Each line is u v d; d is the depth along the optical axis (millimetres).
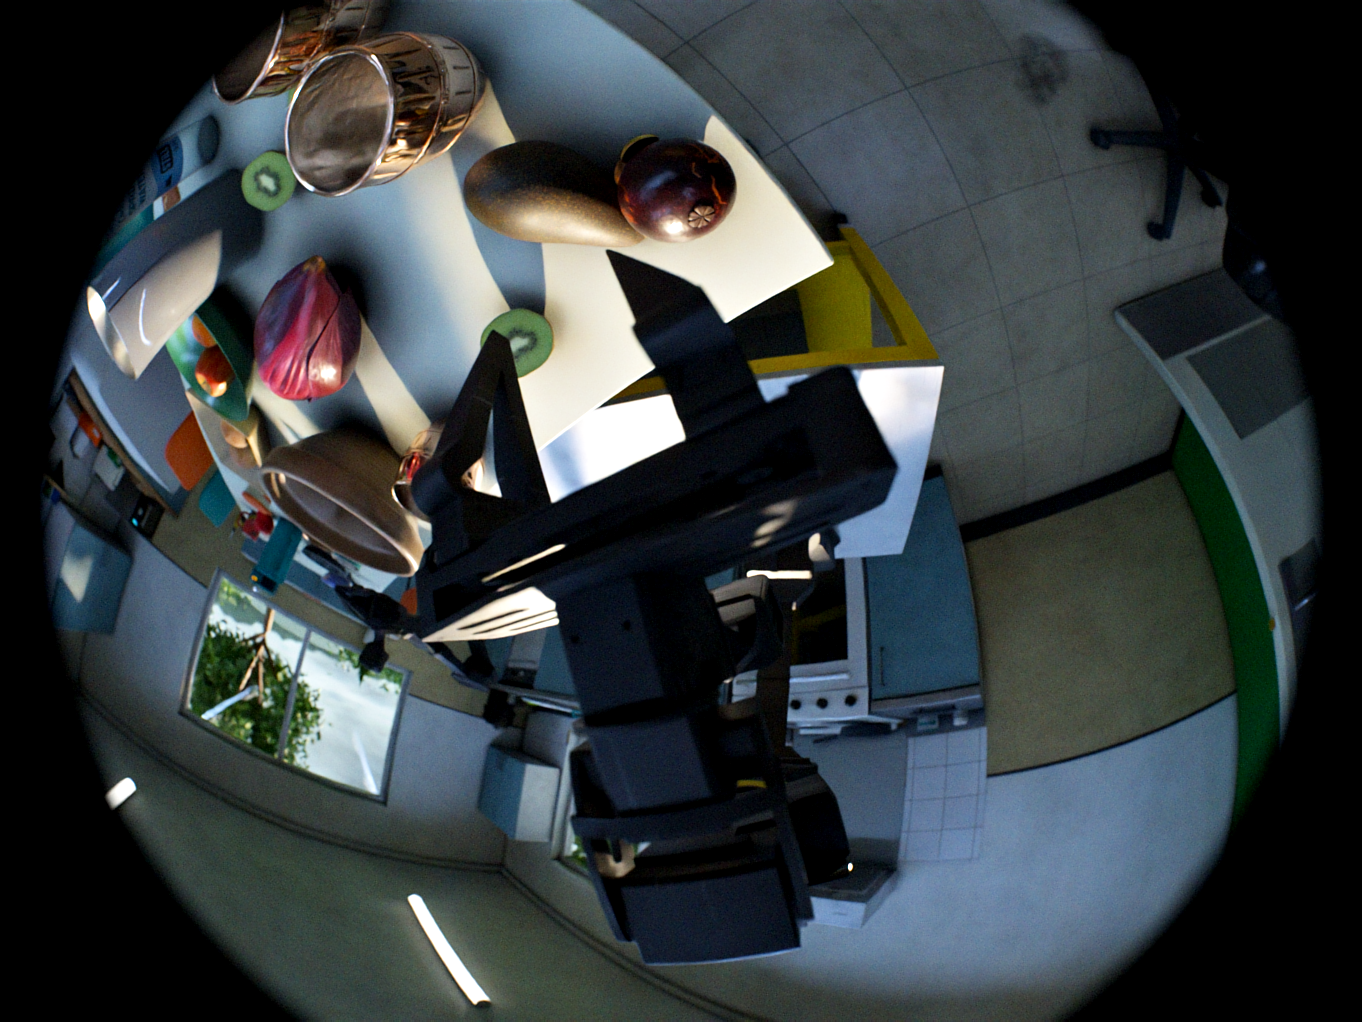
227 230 107
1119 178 271
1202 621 532
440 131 105
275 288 152
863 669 1173
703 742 83
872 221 706
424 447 341
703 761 81
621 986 1078
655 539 73
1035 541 1356
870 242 755
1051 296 677
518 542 100
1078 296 631
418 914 1163
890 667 1098
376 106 96
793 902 64
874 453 70
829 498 76
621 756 84
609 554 74
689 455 85
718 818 73
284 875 712
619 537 116
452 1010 470
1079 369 820
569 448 604
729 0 289
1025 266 646
